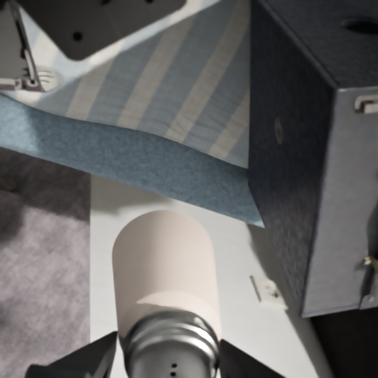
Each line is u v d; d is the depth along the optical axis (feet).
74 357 0.671
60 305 2.002
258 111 1.095
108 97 1.119
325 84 0.704
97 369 0.648
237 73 1.123
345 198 0.824
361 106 0.702
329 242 0.892
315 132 0.782
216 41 1.065
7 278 1.964
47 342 1.880
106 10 0.492
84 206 2.404
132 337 0.711
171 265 0.803
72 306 2.028
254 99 1.109
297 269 1.001
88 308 2.117
